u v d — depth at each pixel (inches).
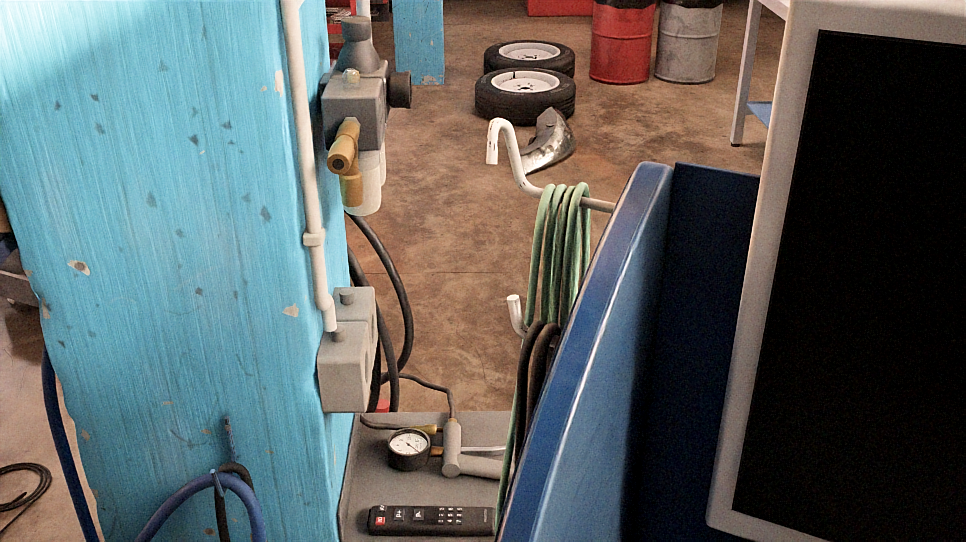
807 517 22.05
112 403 40.41
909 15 16.12
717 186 21.80
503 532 18.67
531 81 205.28
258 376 39.81
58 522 94.08
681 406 25.25
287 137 34.36
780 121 18.02
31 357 120.25
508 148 23.85
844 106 17.29
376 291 134.94
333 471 44.27
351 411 41.01
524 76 208.32
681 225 22.71
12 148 34.24
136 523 44.13
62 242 36.29
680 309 23.83
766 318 20.12
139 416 40.80
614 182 169.60
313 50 40.03
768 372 20.71
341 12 213.06
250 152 34.51
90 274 37.07
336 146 34.91
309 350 39.16
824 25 16.84
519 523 18.56
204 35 32.26
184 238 36.36
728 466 22.49
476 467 49.49
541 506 18.50
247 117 33.81
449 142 187.73
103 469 42.39
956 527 20.31
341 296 43.29
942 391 19.00
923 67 16.36
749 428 21.64
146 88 33.21
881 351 19.22
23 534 92.63
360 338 40.90
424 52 217.45
